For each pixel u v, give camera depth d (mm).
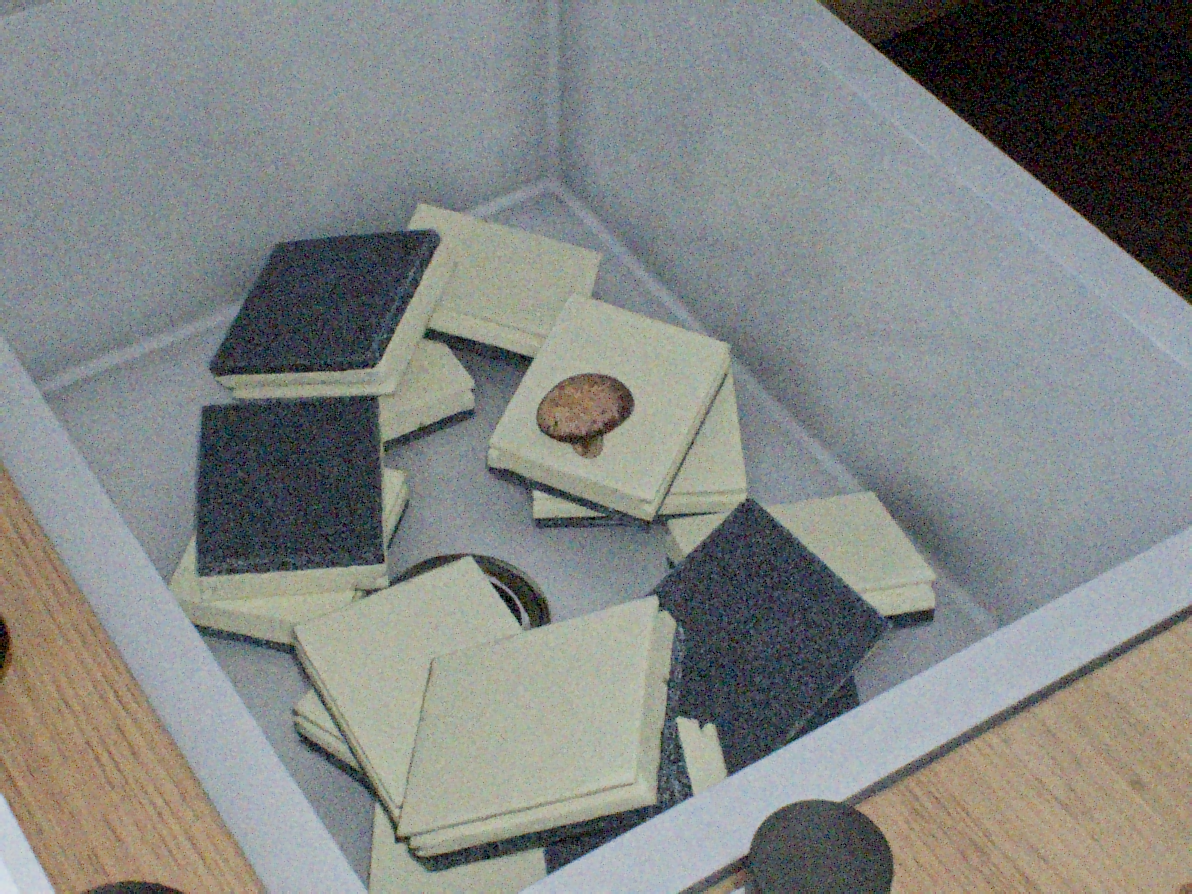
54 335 1159
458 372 1146
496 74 1220
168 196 1143
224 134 1138
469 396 1148
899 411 1061
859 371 1079
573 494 1076
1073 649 759
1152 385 882
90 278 1148
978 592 1063
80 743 718
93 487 812
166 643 760
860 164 1006
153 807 700
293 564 1028
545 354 1105
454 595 969
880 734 734
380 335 1071
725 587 970
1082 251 907
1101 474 937
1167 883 693
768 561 978
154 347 1197
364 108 1181
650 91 1154
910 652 1050
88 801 702
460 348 1198
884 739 732
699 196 1152
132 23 1063
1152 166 2373
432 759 873
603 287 1233
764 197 1094
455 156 1242
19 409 840
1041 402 954
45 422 835
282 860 698
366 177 1214
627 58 1162
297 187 1190
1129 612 771
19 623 753
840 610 972
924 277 996
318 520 1038
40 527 786
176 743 730
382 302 1089
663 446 1071
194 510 1113
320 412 1088
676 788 839
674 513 1102
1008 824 709
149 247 1158
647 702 837
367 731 917
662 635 866
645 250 1233
